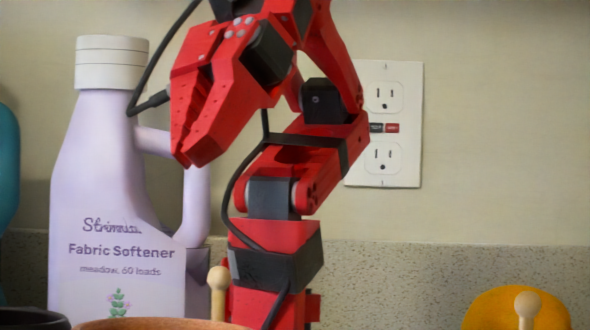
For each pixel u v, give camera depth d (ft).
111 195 3.055
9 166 3.137
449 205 3.522
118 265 3.051
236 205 2.512
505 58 3.529
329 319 3.443
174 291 3.054
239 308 2.483
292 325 2.440
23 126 3.498
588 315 3.459
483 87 3.527
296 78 2.770
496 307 2.970
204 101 2.257
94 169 3.067
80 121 3.115
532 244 3.506
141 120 3.506
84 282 3.060
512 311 2.943
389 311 3.447
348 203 3.516
